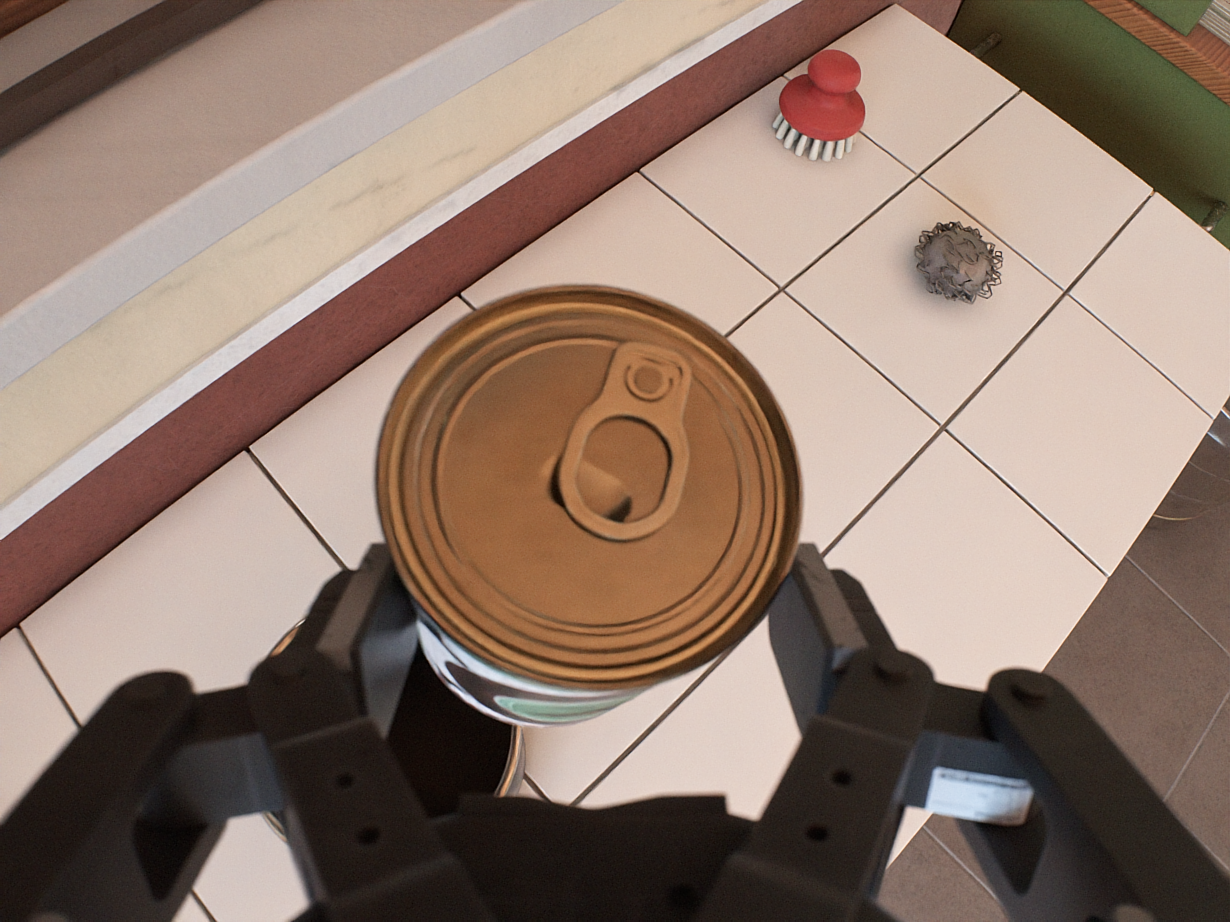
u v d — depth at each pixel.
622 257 0.662
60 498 0.471
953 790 0.111
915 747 0.102
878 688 0.111
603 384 0.153
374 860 0.077
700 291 0.653
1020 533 0.584
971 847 0.112
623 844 0.087
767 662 0.535
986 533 0.582
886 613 0.553
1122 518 0.594
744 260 0.669
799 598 0.138
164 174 0.364
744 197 0.697
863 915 0.078
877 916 0.078
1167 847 0.082
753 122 0.736
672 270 0.660
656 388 0.154
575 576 0.140
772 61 0.741
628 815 0.092
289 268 0.491
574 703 0.156
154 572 0.533
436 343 0.148
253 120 0.380
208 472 0.567
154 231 0.357
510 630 0.135
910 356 0.641
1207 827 1.287
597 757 0.504
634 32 0.569
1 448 0.415
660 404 0.154
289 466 0.571
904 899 1.226
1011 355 0.657
